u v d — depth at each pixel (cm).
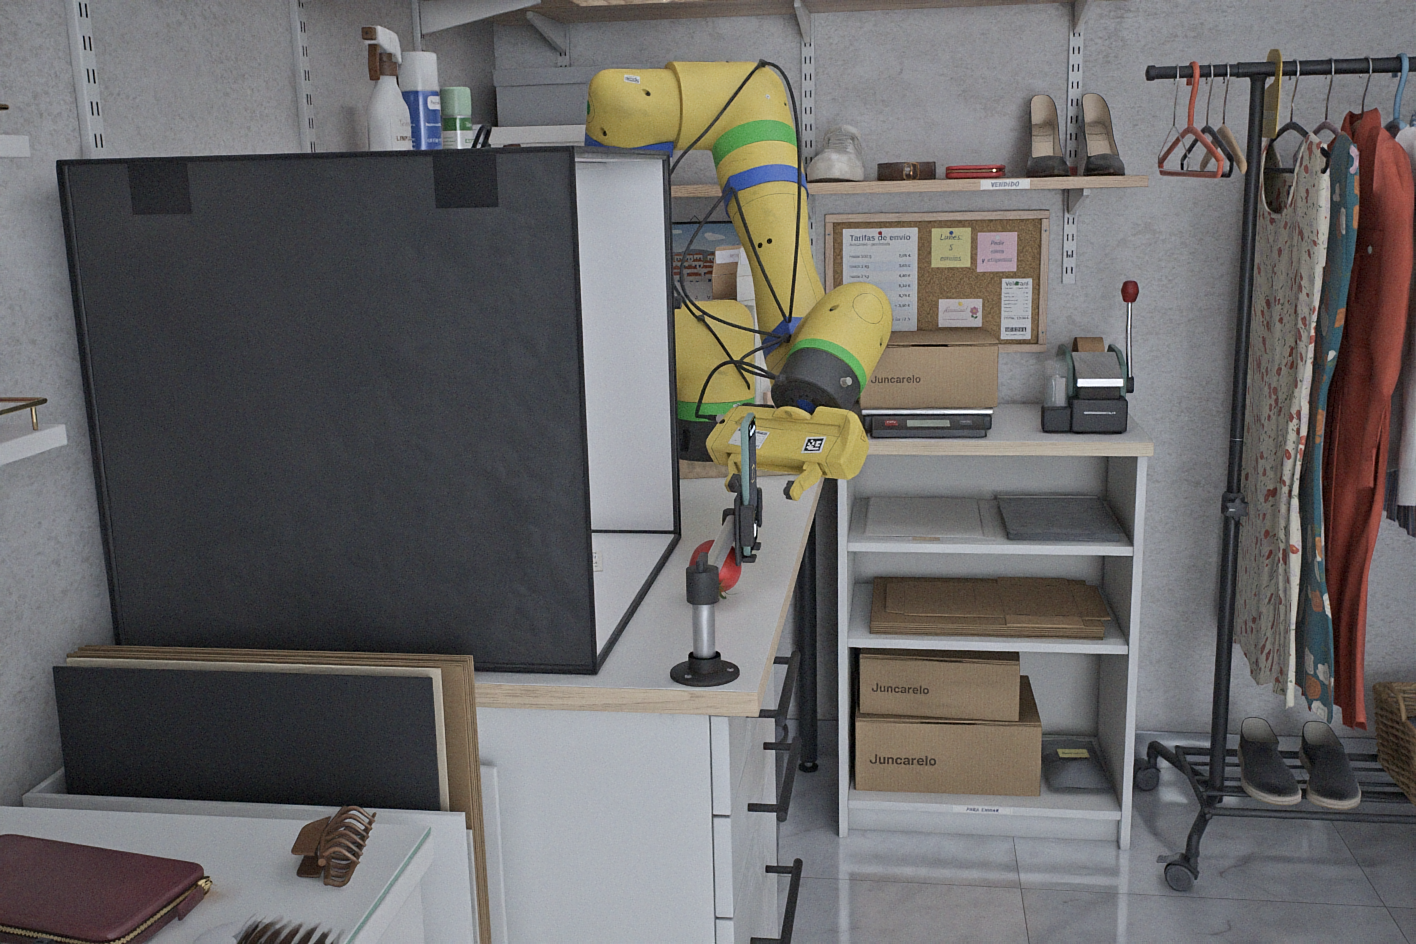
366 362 129.7
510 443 129.3
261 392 131.9
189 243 129.6
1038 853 254.2
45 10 133.5
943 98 266.6
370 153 124.9
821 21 266.8
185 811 126.0
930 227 271.2
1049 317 272.7
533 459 129.4
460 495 131.2
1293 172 228.2
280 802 126.9
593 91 190.5
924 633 254.7
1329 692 227.1
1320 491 226.1
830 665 295.2
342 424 131.4
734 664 133.9
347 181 126.1
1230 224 264.1
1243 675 282.8
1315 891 238.7
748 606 152.8
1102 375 242.7
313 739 125.1
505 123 256.3
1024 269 270.4
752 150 190.6
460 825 122.2
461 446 130.1
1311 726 263.7
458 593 133.5
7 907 92.1
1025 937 226.8
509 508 130.8
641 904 135.9
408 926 105.1
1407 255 210.2
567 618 132.4
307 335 129.9
